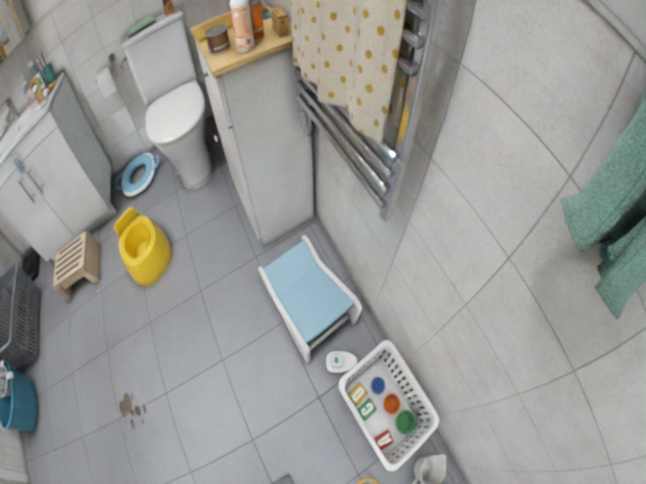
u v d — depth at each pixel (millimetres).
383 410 1021
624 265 152
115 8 1016
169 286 1296
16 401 703
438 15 316
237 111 821
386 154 549
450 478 860
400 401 1033
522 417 484
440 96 460
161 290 1285
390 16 366
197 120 1221
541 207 336
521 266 412
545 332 384
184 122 1206
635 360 179
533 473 456
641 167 115
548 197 318
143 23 1110
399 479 885
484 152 416
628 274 148
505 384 529
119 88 1355
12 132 837
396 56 399
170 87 1437
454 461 893
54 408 912
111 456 867
